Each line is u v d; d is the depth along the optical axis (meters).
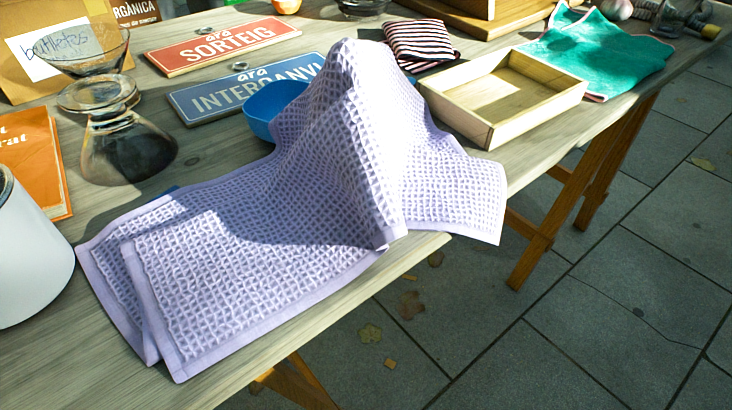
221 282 0.340
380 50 0.409
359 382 1.050
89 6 0.546
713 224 1.472
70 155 0.478
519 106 0.567
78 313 0.336
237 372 0.306
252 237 0.373
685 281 1.294
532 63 0.610
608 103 0.588
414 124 0.508
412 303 1.214
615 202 1.541
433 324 1.170
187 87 0.576
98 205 0.423
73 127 0.517
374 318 1.179
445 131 0.529
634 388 1.055
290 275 0.352
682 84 2.200
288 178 0.382
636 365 1.098
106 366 0.306
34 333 0.323
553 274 1.302
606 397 1.037
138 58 0.651
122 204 0.425
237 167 0.470
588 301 1.235
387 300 1.222
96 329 0.327
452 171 0.449
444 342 1.132
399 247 0.393
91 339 0.321
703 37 0.764
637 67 0.627
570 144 0.519
